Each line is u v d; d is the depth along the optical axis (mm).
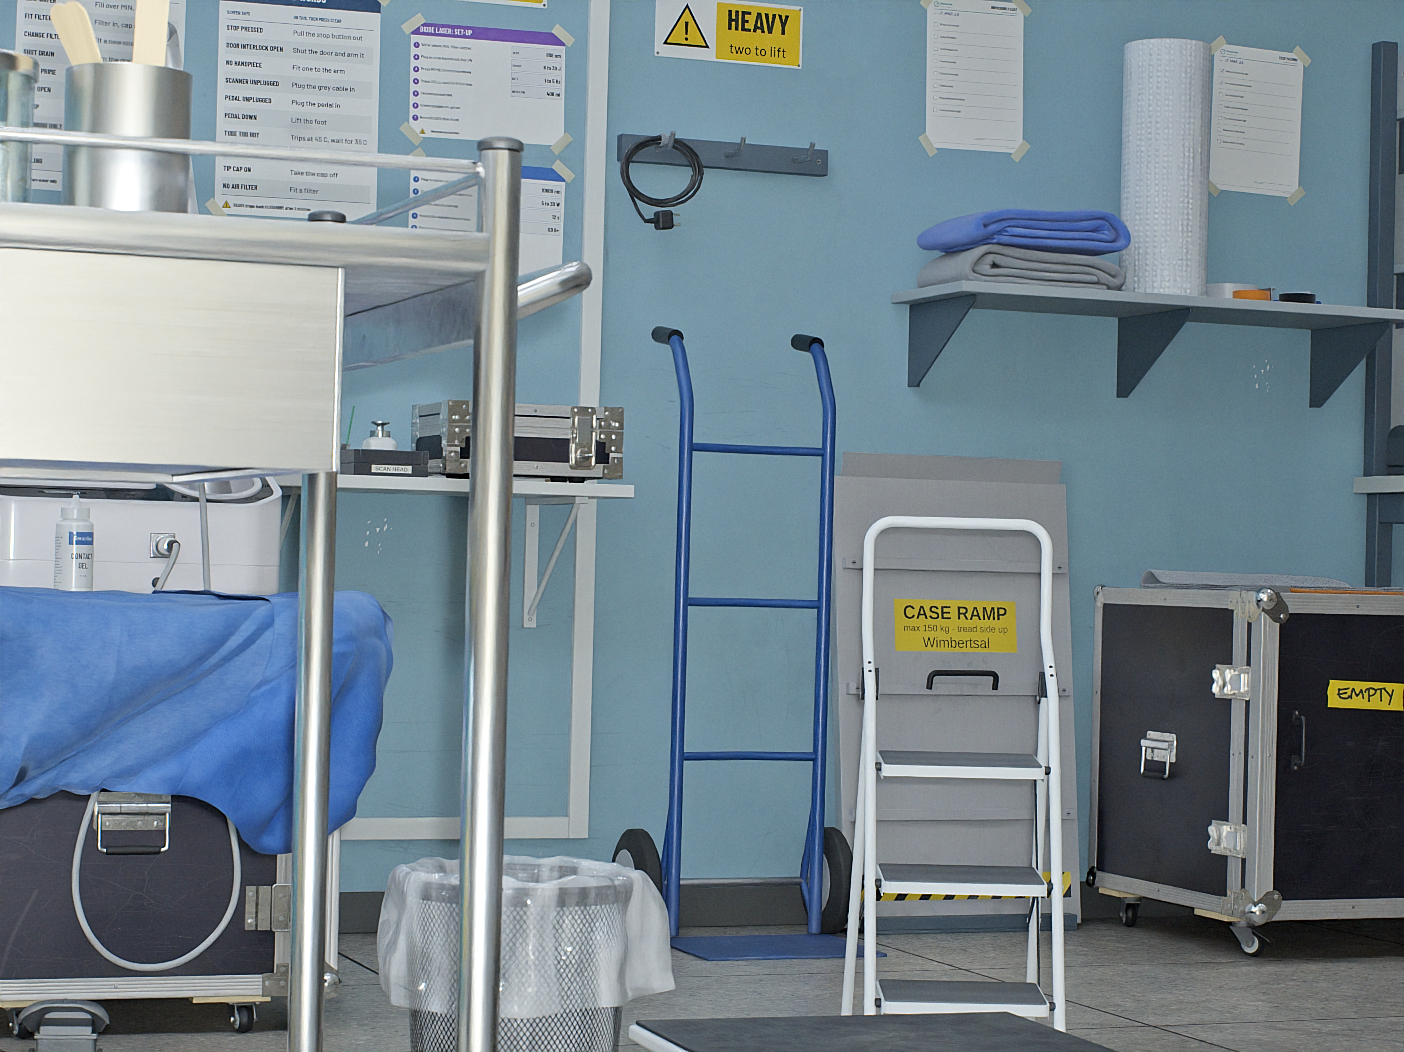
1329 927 5939
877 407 5844
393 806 5495
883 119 5851
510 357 1713
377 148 5488
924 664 5794
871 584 4048
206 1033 4260
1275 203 6166
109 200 1685
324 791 2093
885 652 5768
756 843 5750
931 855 5746
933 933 5685
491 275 1710
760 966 5149
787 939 5473
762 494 5757
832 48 5813
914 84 5875
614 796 5647
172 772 3114
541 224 5600
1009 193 5948
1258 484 6148
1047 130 5978
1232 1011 4740
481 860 1705
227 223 1656
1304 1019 4669
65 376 1644
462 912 1709
